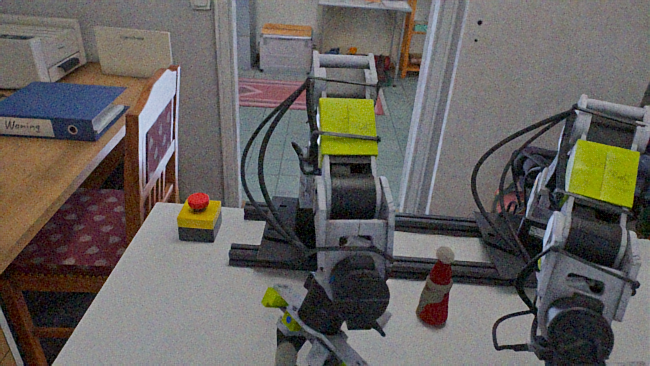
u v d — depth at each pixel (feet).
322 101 1.826
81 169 4.159
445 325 2.487
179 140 7.391
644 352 2.421
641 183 5.152
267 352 2.263
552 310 1.548
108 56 6.187
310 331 1.733
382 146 10.641
